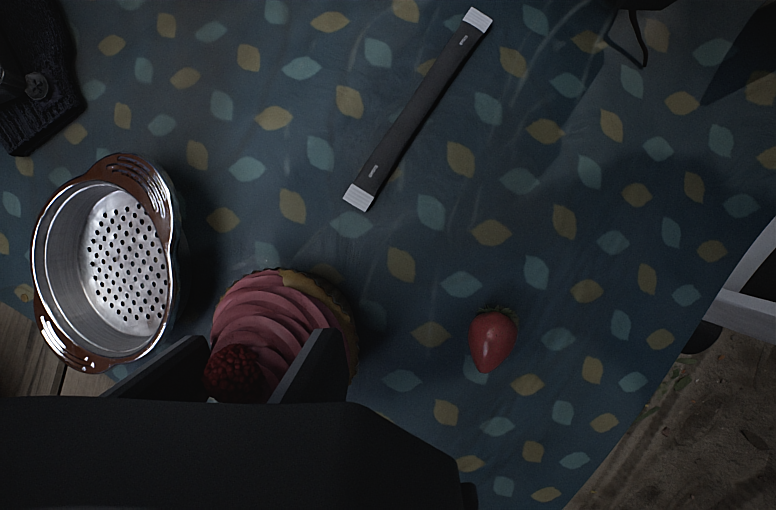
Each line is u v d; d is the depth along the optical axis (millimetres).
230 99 164
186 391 105
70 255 172
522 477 179
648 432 1006
